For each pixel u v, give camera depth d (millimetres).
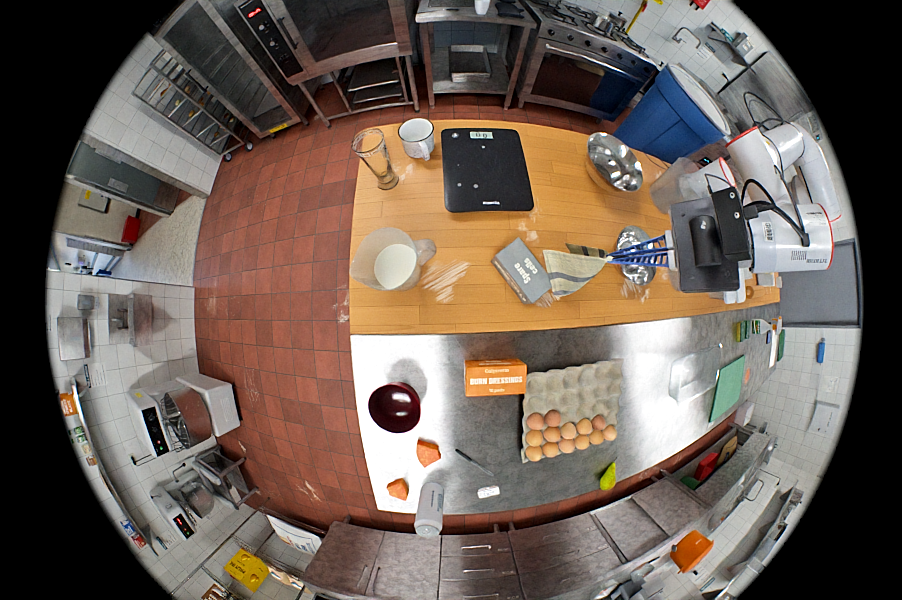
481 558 925
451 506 518
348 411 1361
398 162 552
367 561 828
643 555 513
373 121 1438
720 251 149
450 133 525
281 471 1331
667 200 554
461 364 534
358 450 1350
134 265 1394
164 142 562
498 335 537
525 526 1323
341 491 1332
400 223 545
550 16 570
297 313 1383
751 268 119
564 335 537
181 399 746
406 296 539
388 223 545
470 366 470
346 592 506
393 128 556
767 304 547
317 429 1353
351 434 1355
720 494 546
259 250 1399
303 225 1405
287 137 1438
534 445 472
